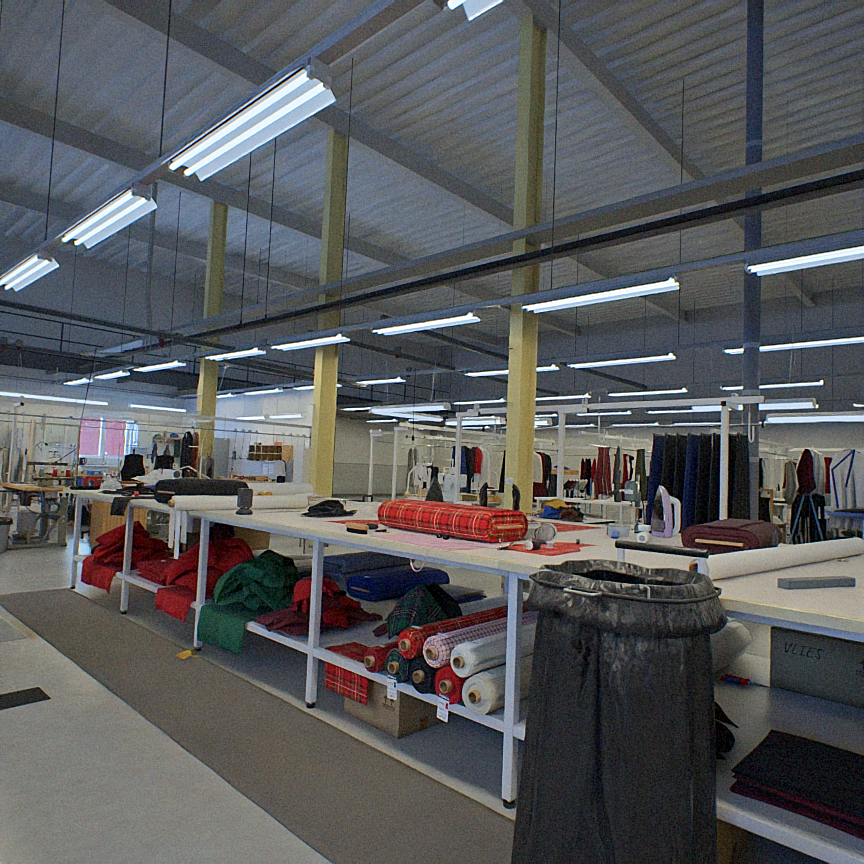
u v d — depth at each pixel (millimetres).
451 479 8691
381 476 24590
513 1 6435
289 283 17194
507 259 6399
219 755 2496
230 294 19765
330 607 3274
